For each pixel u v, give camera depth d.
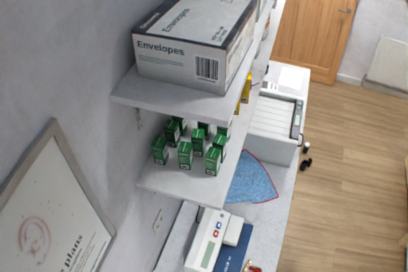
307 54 3.297
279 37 3.264
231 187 1.523
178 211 1.505
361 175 2.635
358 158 2.766
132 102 0.640
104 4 0.535
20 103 0.398
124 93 0.648
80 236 0.631
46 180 0.485
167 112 0.628
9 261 0.407
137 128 0.832
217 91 0.635
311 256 2.157
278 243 1.337
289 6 2.952
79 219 0.616
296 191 2.549
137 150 0.866
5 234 0.396
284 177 1.577
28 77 0.402
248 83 1.051
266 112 1.648
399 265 2.025
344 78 3.502
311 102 3.279
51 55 0.439
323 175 2.650
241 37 0.641
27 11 0.359
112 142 0.712
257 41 0.783
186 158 0.891
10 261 0.410
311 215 2.393
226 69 0.591
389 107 3.251
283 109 1.664
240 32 0.620
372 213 2.369
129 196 0.880
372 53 3.134
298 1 2.876
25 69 0.391
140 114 0.820
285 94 1.700
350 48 3.203
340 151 2.826
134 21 0.665
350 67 3.379
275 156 1.576
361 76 3.406
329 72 3.353
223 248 1.284
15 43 0.357
